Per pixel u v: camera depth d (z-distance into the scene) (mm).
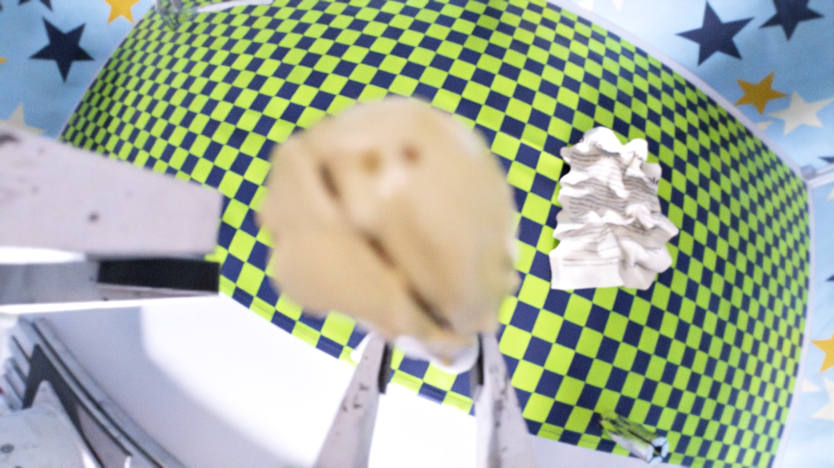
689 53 243
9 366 148
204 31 267
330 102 241
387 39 255
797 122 204
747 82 218
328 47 254
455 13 264
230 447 186
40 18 161
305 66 249
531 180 228
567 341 205
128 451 142
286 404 195
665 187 229
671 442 184
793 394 184
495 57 252
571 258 214
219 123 238
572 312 209
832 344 167
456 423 194
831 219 203
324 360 202
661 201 227
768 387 188
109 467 134
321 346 204
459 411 195
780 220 226
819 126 185
